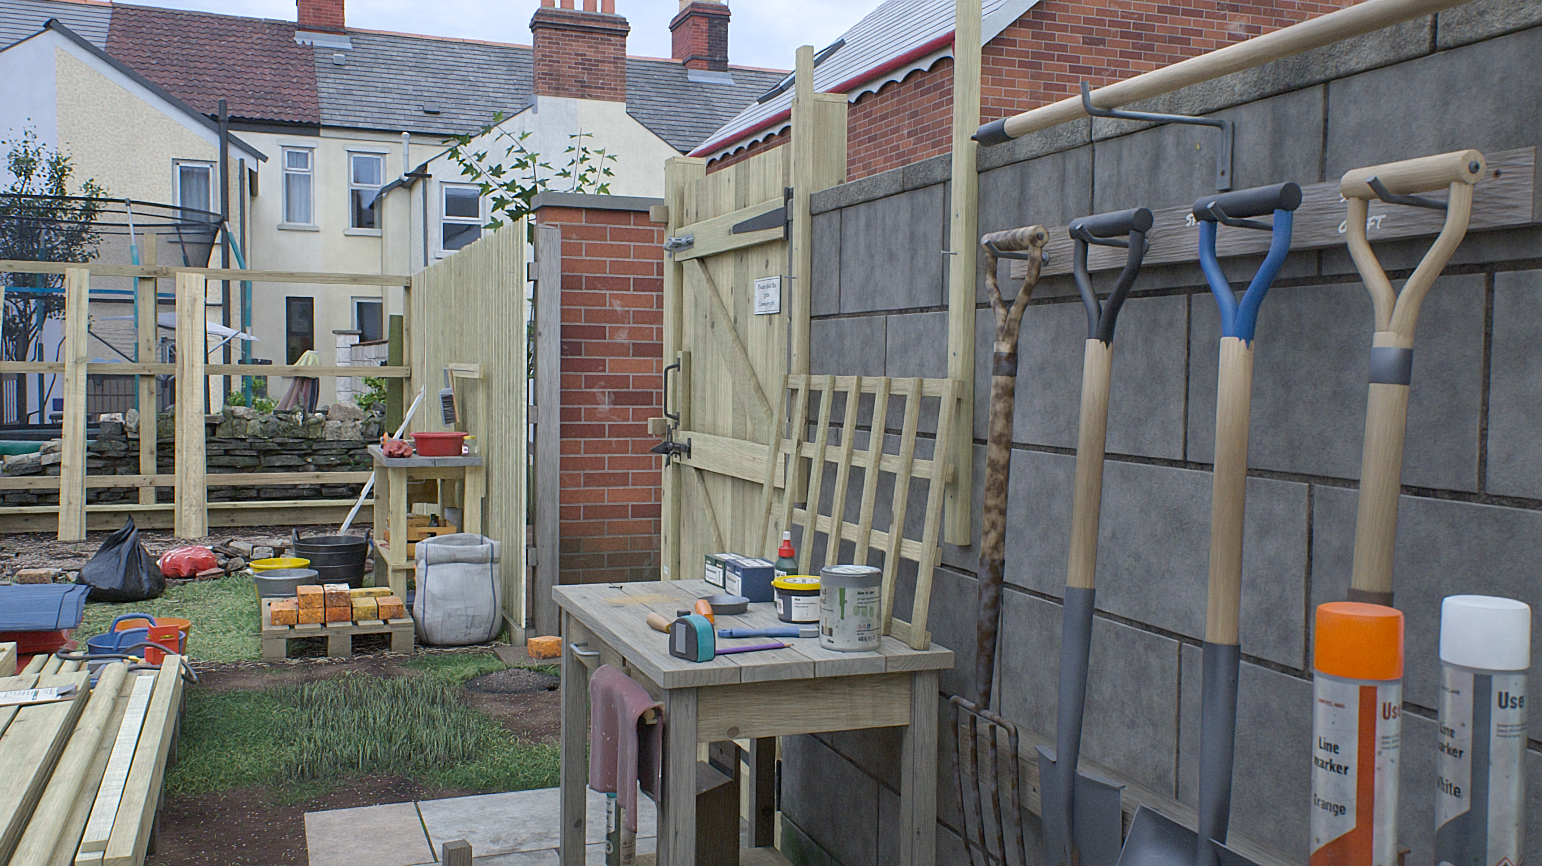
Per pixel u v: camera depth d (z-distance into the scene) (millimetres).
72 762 3272
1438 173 1280
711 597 2631
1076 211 1998
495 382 6641
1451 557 1382
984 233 2249
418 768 4200
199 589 7328
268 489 10386
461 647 5983
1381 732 1067
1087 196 1972
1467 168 1261
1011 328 1997
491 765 4251
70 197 10360
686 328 4053
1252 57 1384
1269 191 1488
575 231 6193
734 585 2736
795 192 2964
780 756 3321
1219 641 1551
